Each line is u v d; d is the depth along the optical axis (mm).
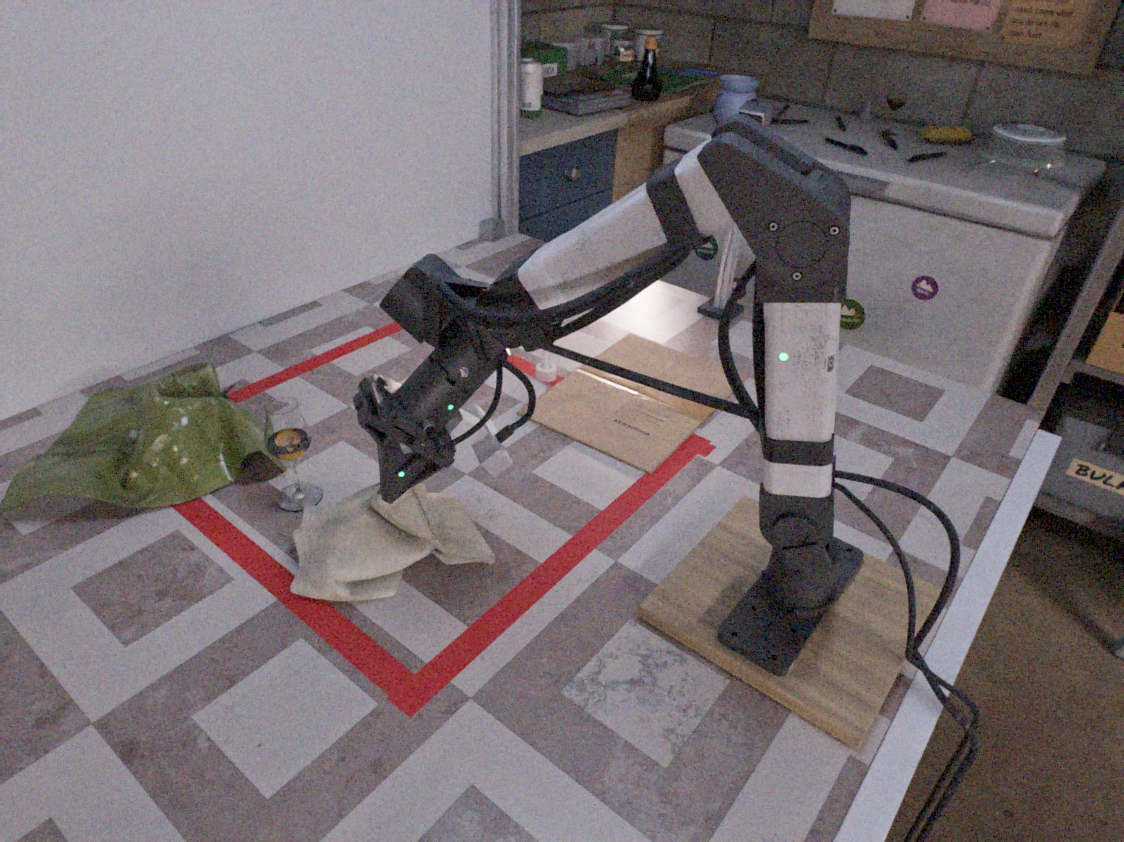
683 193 555
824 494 648
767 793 606
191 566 786
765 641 698
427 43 1281
